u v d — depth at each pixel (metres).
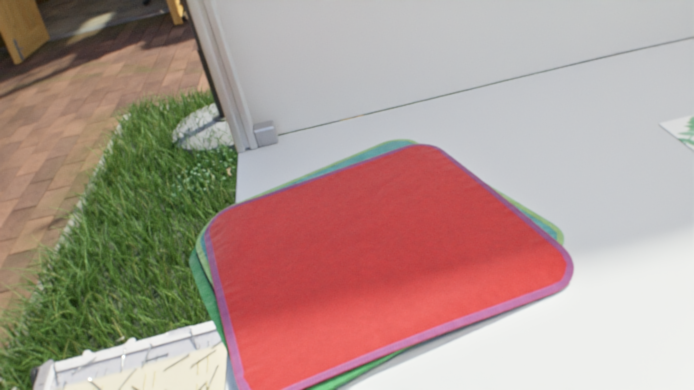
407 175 0.456
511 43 0.569
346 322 0.335
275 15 0.527
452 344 0.319
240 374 0.319
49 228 2.075
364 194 0.445
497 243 0.368
